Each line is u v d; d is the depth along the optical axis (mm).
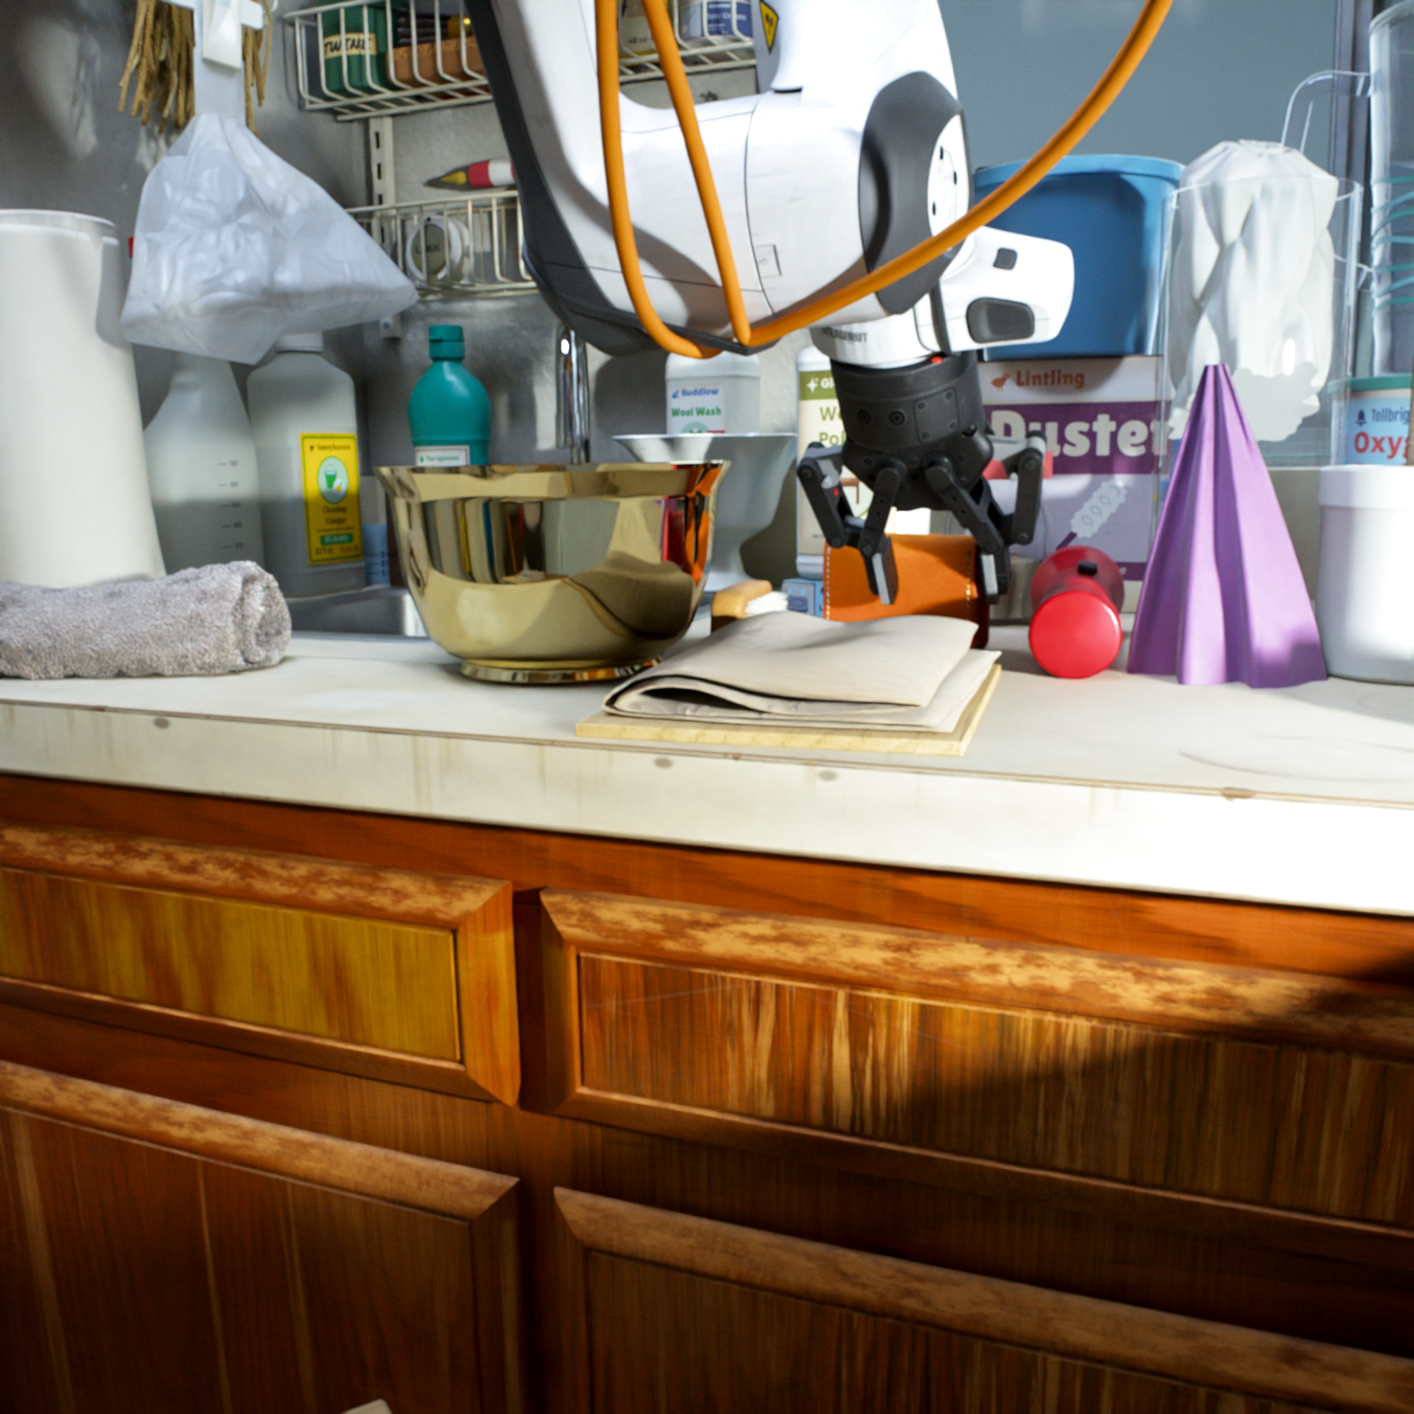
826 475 727
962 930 526
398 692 671
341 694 667
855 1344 560
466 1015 603
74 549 844
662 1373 601
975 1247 551
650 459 1081
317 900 624
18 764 674
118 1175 716
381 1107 658
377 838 627
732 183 498
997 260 611
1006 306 597
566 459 1285
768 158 492
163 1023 681
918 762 501
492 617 659
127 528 870
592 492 636
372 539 1258
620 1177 612
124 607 723
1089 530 958
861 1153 541
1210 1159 487
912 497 714
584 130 502
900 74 514
